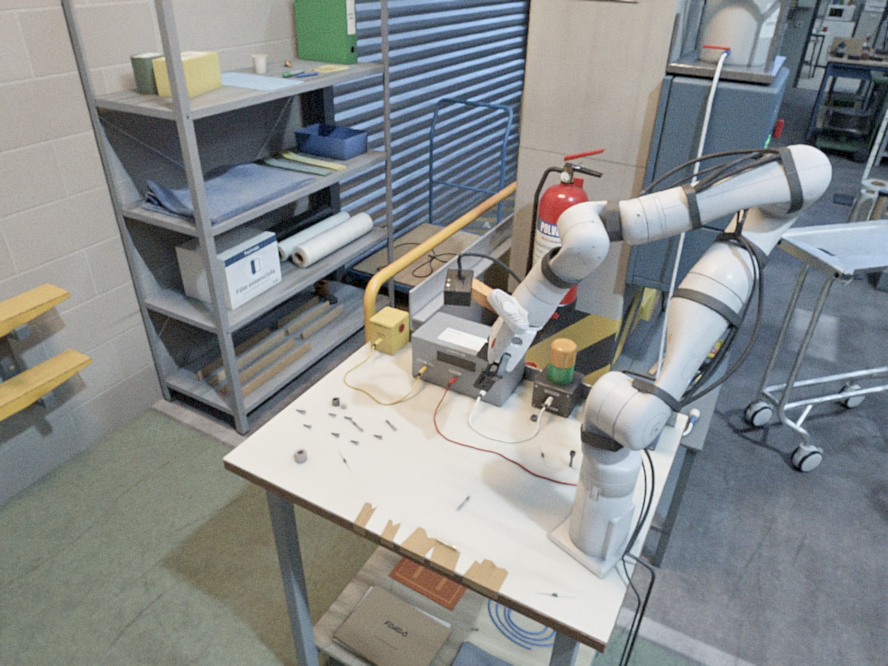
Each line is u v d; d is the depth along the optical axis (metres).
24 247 2.107
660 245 1.820
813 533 2.242
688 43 1.794
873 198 3.953
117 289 2.473
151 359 2.717
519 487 1.213
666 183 1.732
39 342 2.246
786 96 9.471
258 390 2.706
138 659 1.793
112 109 2.248
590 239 0.928
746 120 1.564
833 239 2.249
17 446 2.276
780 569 2.107
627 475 0.962
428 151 4.174
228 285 2.434
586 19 1.663
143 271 2.558
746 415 2.749
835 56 6.763
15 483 2.307
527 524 1.134
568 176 1.756
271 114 2.943
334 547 2.154
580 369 2.185
